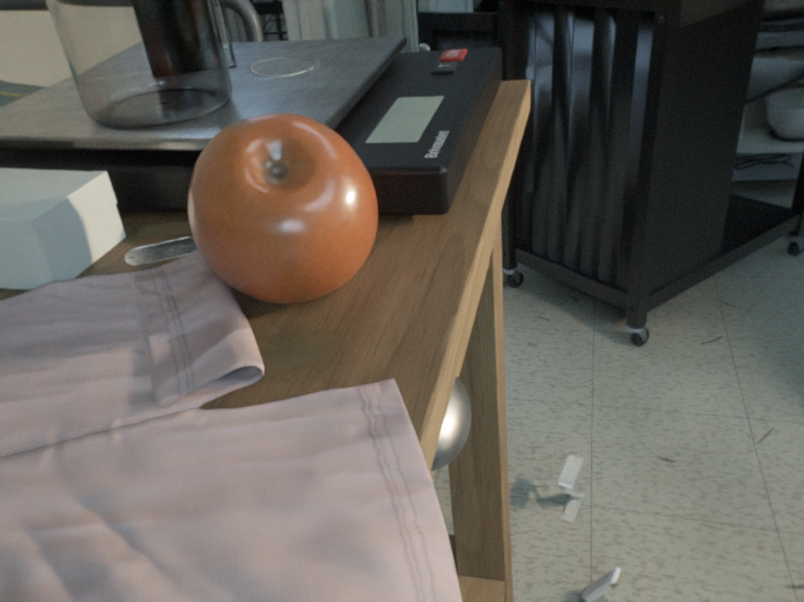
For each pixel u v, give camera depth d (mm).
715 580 1329
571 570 1365
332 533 298
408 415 356
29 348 440
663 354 1873
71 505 328
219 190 404
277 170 418
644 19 1563
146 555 300
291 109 597
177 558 297
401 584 279
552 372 1852
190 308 451
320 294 433
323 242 405
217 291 456
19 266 497
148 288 484
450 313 431
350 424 352
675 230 1817
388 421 352
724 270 2179
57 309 476
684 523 1433
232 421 364
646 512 1461
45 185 525
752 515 1439
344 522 302
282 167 418
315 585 278
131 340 437
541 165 1935
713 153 1787
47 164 590
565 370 1854
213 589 283
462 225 529
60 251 500
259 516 310
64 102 667
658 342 1916
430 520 304
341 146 425
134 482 336
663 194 1733
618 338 1947
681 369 1817
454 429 483
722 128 1769
